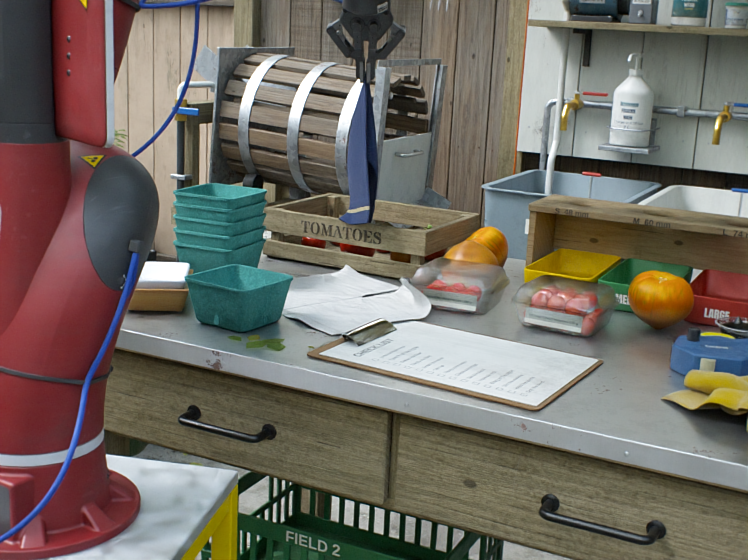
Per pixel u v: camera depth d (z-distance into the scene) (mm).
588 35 3425
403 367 1295
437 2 3746
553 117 3546
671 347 1374
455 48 3749
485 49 3698
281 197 4029
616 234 1798
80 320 1004
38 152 980
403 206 1943
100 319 1016
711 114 3273
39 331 996
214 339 1384
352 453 1308
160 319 1461
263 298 1420
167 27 4347
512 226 3103
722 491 1105
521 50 3568
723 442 1118
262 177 3602
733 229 1599
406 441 1269
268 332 1425
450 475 1250
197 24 1292
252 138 3450
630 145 3303
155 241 4598
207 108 3527
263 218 1685
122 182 1039
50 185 994
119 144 4260
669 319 1490
